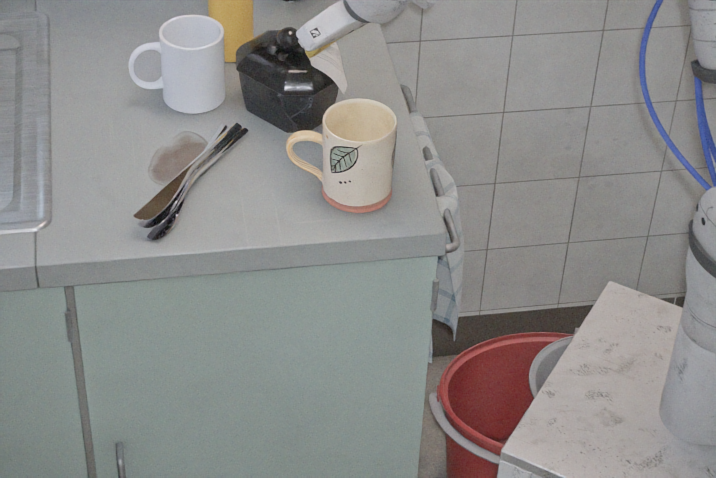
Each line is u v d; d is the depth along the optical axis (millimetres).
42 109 1927
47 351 1821
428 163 2053
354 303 1854
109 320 1805
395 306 1869
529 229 2661
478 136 2505
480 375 2518
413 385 1968
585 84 2471
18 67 2005
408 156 1887
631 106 2517
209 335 1848
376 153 1746
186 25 1938
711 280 1524
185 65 1887
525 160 2556
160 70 2010
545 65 2432
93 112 1933
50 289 1758
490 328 2807
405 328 1897
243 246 1745
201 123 1923
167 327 1828
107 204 1793
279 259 1762
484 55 2399
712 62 1448
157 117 1930
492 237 2659
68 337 1807
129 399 1898
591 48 2425
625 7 2383
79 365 1873
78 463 1960
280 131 1916
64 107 1939
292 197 1816
